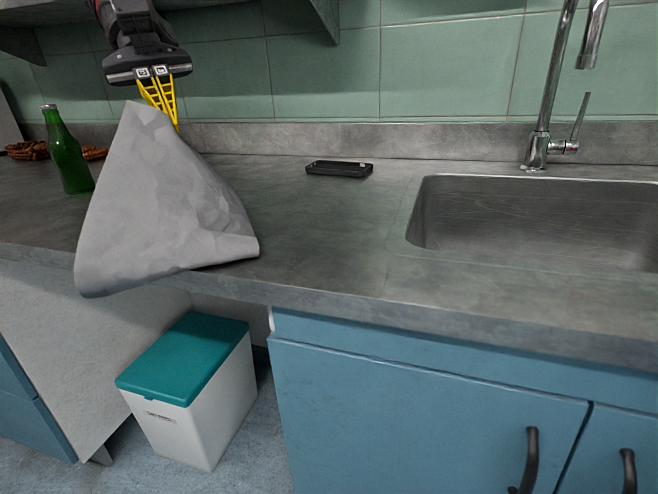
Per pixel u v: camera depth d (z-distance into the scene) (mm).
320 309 413
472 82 803
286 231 547
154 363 1047
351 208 619
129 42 503
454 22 763
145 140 465
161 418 1012
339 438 550
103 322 1062
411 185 710
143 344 1218
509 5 721
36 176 942
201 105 1048
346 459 570
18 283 837
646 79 705
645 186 664
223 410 1114
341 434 544
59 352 946
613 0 670
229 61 961
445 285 396
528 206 743
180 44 983
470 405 433
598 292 370
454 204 791
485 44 763
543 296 369
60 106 1224
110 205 432
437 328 372
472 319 354
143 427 1087
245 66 953
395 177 768
